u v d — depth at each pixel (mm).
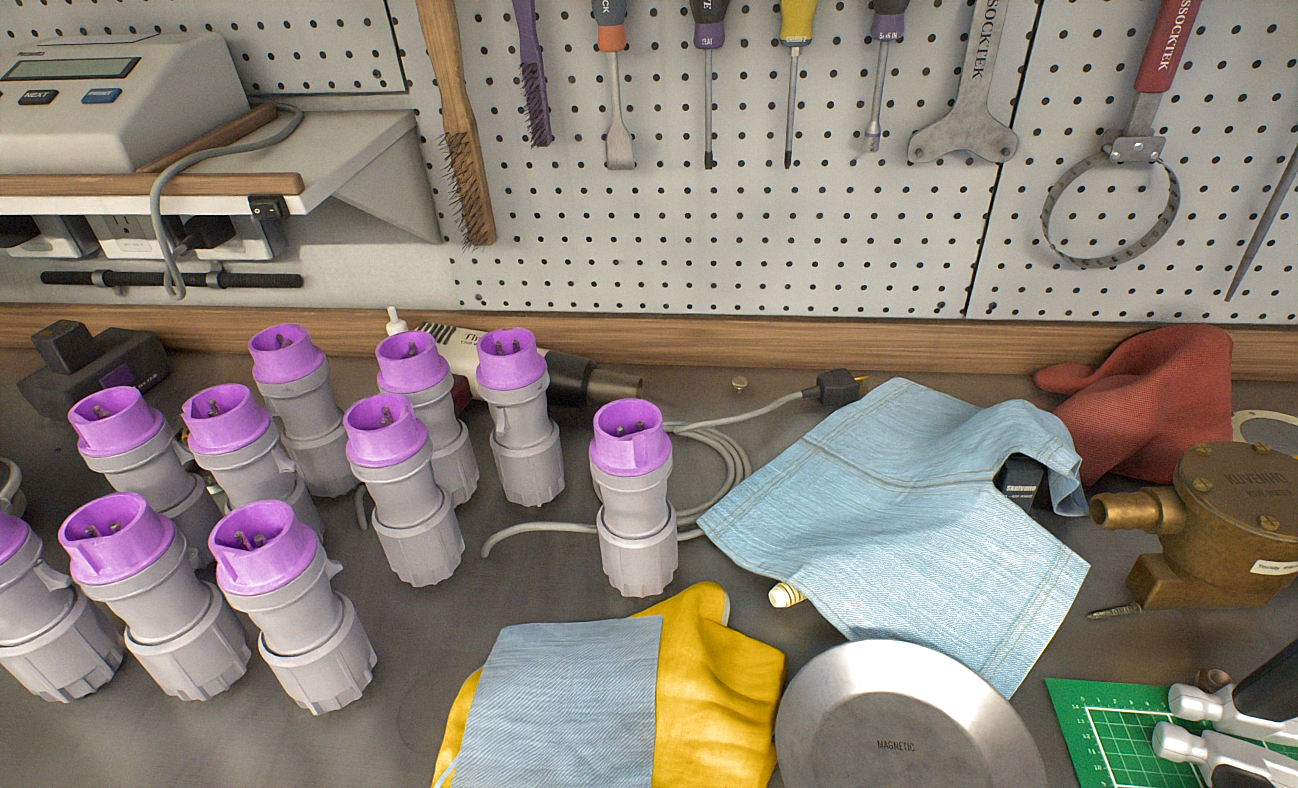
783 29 567
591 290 771
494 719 475
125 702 516
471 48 636
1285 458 494
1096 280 698
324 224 780
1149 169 631
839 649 481
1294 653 381
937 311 738
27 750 490
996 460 564
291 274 809
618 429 477
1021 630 517
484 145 688
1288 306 691
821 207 686
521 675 497
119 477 537
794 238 708
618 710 477
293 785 462
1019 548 536
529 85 619
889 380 773
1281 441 672
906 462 663
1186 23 535
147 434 534
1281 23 555
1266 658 500
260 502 434
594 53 627
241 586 414
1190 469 490
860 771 440
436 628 552
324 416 624
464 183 664
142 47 591
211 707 509
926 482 620
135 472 538
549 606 563
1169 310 708
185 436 740
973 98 586
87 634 499
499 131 678
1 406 820
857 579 539
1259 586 474
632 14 605
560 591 574
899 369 788
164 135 571
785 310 758
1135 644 513
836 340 775
